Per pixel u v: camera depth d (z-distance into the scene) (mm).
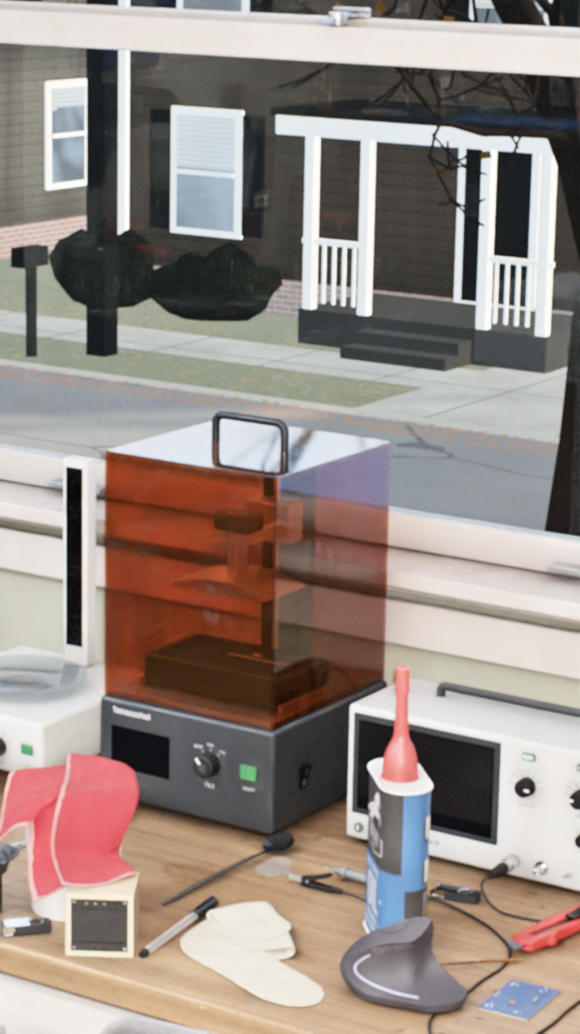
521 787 2625
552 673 2860
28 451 3292
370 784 2508
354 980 2375
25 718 2927
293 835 2792
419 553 2988
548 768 2620
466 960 2471
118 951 2461
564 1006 2373
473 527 2945
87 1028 2468
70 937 2459
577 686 2864
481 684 2931
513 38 2802
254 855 2710
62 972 2453
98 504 3197
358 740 2738
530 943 2484
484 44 2822
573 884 2630
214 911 2541
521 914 2586
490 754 2652
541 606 2812
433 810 2703
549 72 2787
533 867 2652
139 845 2753
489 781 2659
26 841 2556
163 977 2419
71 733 2958
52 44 3138
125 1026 1774
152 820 2829
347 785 2884
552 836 2633
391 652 2988
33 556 3232
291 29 2951
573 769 2605
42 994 2491
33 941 2496
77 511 3083
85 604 3106
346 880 2667
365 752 2736
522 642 2873
